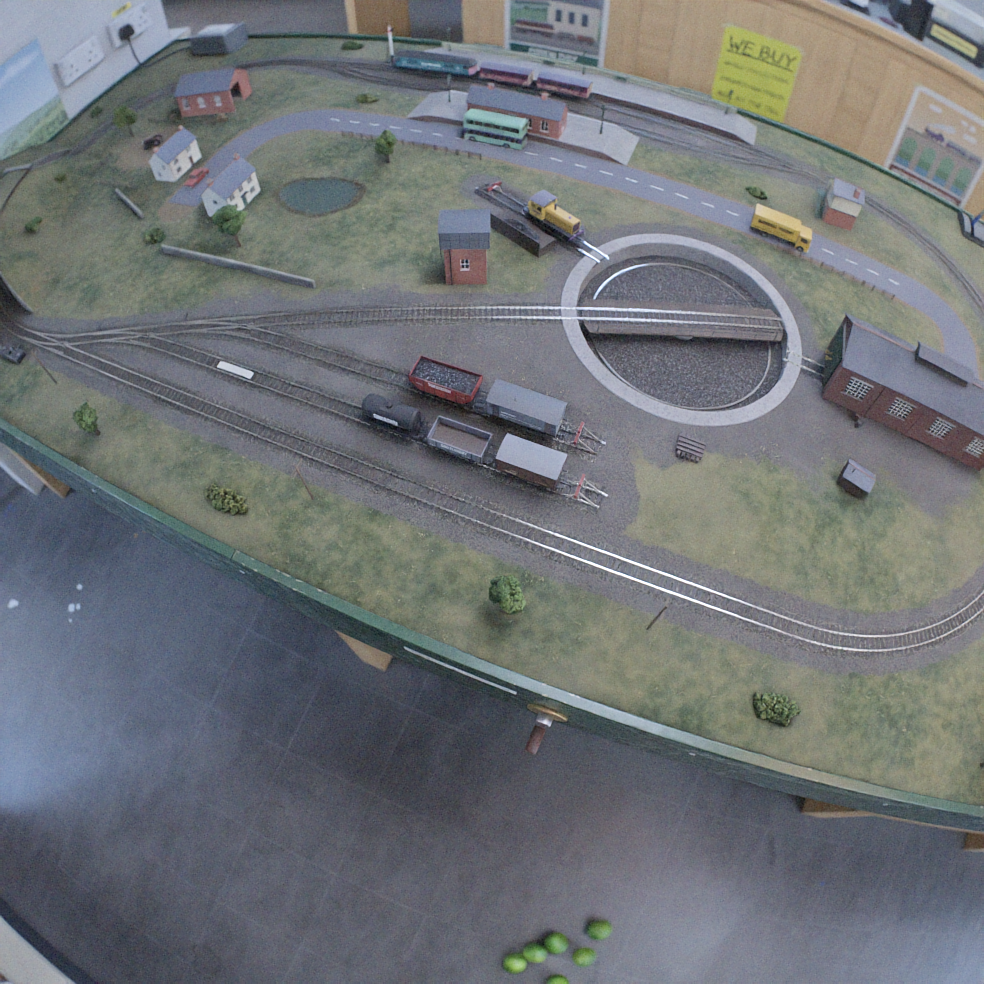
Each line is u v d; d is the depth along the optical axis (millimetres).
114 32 1203
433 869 1254
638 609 683
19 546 1612
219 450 780
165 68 1352
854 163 1093
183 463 772
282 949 1140
